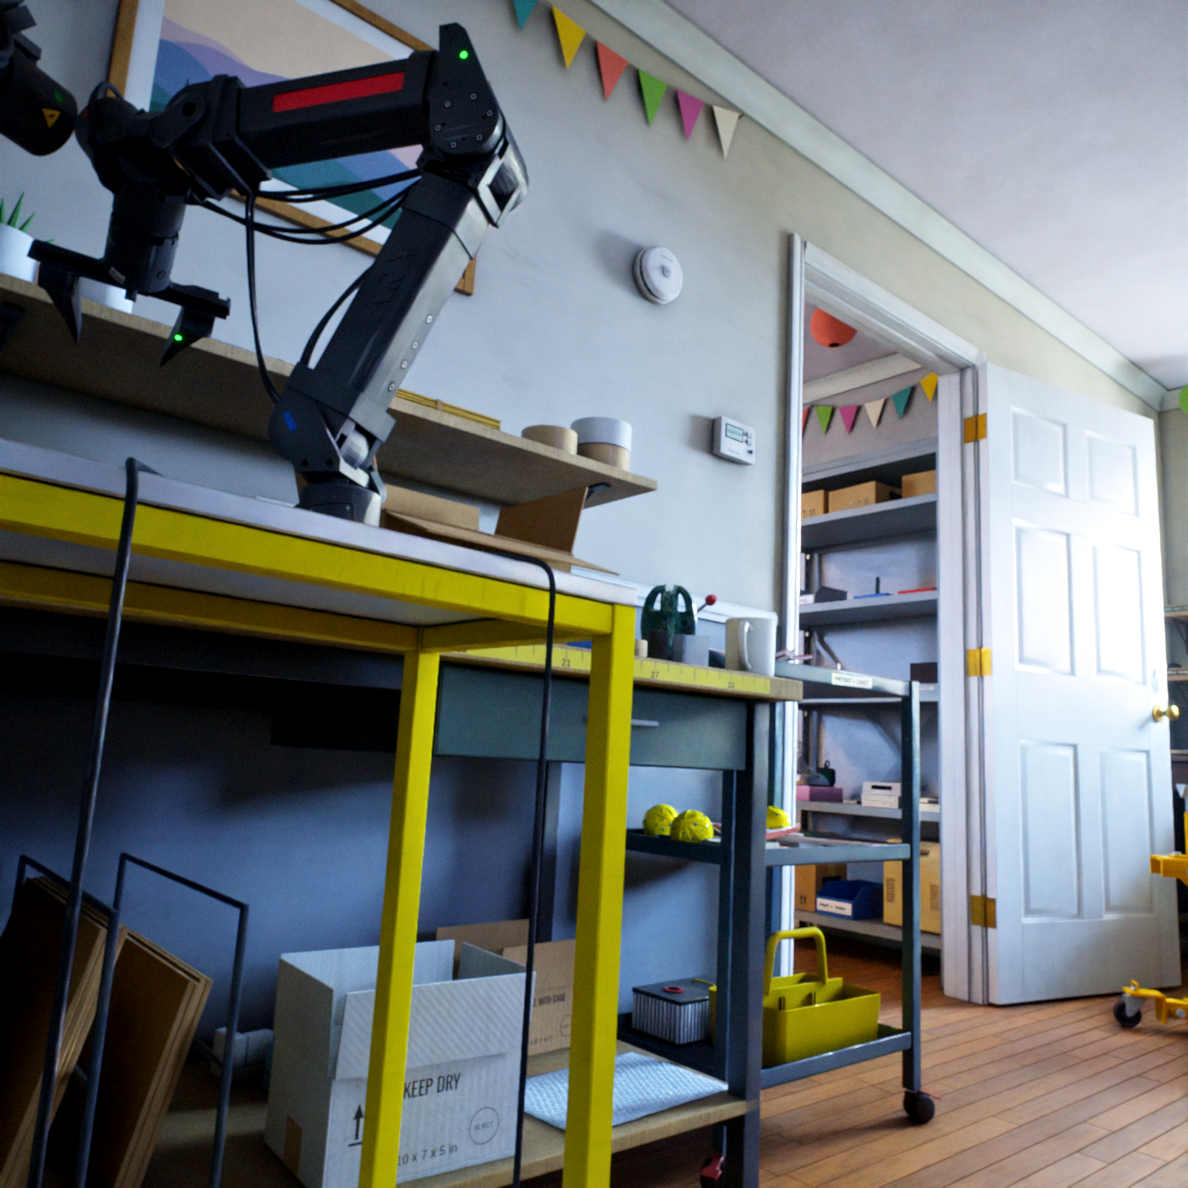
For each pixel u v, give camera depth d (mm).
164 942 1373
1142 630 3343
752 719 1418
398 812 893
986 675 2955
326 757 1560
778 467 2424
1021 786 2946
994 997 2786
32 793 1283
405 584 595
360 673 1018
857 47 2323
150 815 1377
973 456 3108
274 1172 1025
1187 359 3906
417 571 602
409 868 884
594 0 2137
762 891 1390
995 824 2859
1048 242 3115
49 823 1293
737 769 1392
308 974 1056
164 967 1034
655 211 2214
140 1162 936
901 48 2318
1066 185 2814
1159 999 2636
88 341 1183
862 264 2779
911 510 3511
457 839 1706
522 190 784
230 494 519
